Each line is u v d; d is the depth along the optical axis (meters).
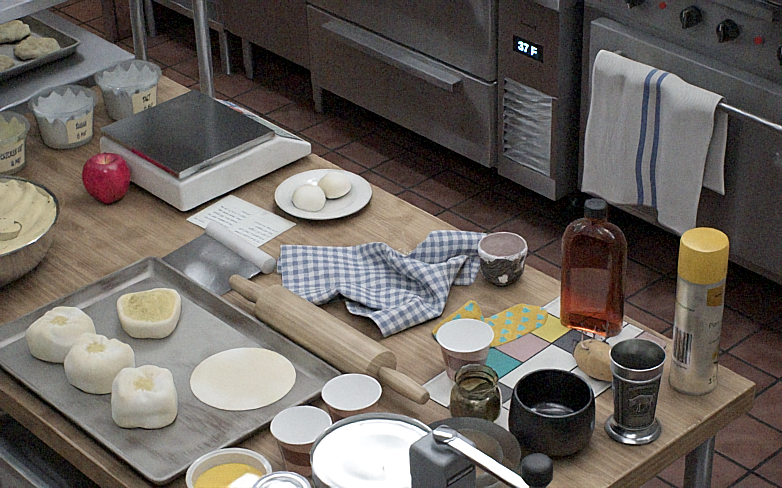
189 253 2.749
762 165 3.813
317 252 2.715
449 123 4.509
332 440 2.069
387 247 2.672
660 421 2.368
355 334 2.452
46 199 2.740
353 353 2.425
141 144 2.894
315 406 2.417
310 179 2.917
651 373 2.268
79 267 2.735
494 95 4.359
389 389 2.446
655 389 2.296
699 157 3.845
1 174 2.976
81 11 5.706
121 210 2.879
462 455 1.892
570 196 4.483
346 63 4.737
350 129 4.973
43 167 3.008
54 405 2.395
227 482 2.236
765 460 3.686
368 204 2.873
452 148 4.541
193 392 2.445
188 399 2.435
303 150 2.982
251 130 2.925
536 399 2.360
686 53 3.876
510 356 2.502
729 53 3.789
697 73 3.848
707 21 3.799
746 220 3.914
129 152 2.910
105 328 2.587
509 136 4.395
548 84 4.199
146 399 2.363
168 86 3.255
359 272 2.687
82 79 3.269
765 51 3.712
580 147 4.294
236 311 2.580
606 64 3.940
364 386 2.367
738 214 3.925
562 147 4.287
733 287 4.241
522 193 4.646
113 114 3.132
